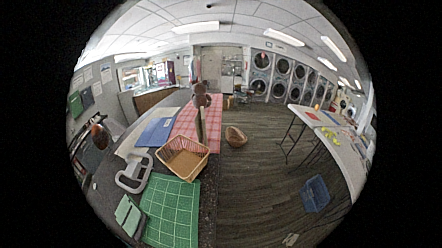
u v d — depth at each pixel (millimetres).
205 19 1229
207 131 510
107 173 166
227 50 3433
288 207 629
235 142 1435
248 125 2144
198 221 158
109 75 804
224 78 3712
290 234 263
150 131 470
